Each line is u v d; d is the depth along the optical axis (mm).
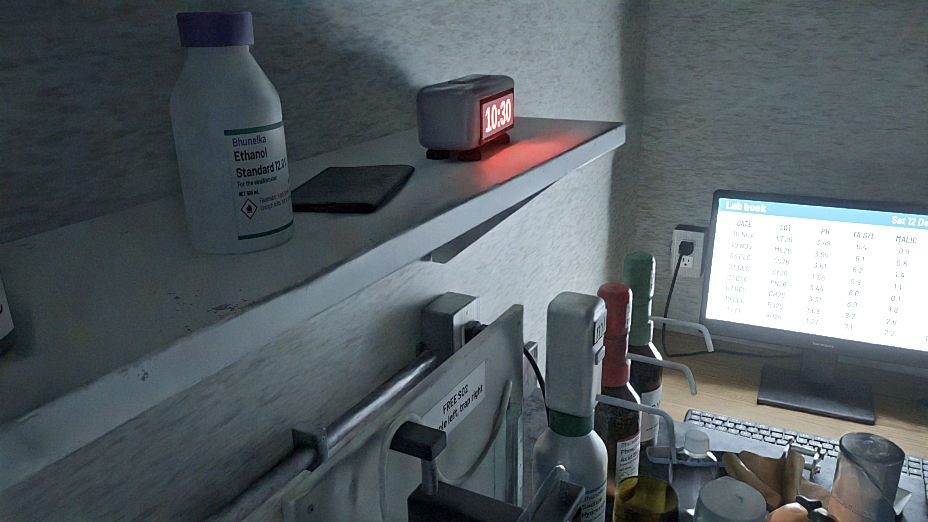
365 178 571
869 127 1520
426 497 549
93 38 494
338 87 729
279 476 686
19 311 349
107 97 509
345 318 798
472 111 634
